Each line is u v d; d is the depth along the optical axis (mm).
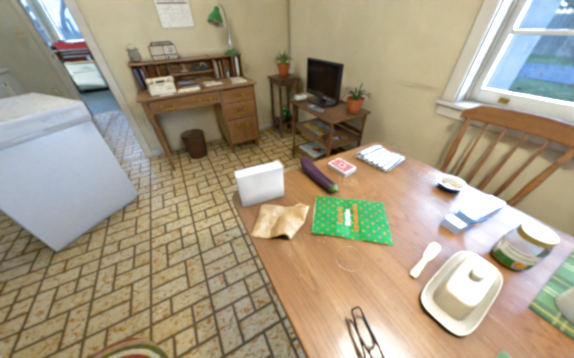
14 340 1022
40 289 1219
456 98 1170
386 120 1617
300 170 819
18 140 1092
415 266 482
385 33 1410
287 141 2610
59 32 4619
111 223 1613
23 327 1065
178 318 1074
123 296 1171
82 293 1192
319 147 2144
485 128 1001
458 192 687
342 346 375
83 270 1306
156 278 1248
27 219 1203
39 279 1269
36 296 1188
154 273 1274
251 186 627
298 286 462
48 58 3035
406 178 755
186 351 964
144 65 1929
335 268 492
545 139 916
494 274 413
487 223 582
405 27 1288
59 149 1256
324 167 830
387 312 415
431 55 1212
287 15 2285
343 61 1813
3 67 2895
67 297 1177
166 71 2035
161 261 1338
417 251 520
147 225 1584
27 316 1106
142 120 2161
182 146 2510
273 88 2664
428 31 1188
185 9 1859
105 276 1270
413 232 566
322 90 1706
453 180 713
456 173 1127
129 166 2267
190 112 2347
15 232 1574
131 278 1254
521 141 911
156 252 1392
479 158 1163
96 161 1443
